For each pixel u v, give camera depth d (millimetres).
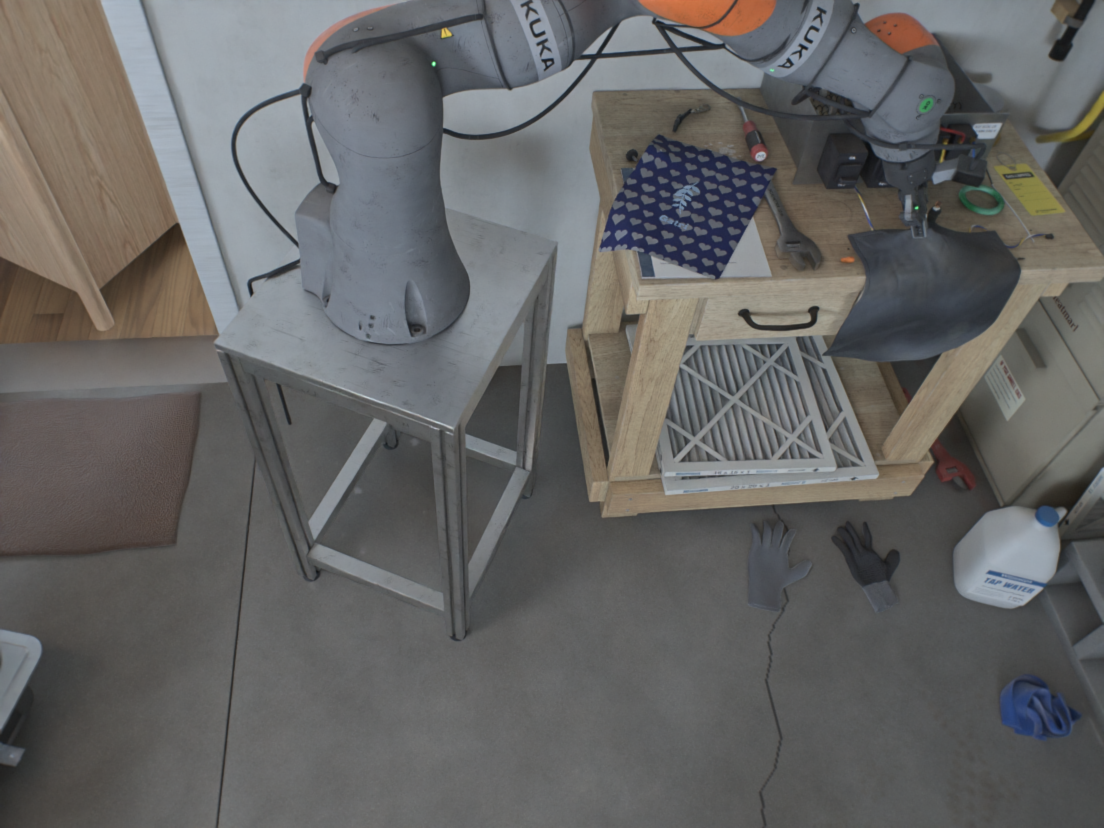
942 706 1913
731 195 1579
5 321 2448
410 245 1273
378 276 1304
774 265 1481
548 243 1534
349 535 2098
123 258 2414
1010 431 2162
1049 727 1860
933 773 1828
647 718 1869
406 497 2167
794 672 1944
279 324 1395
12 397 2295
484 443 2107
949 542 2159
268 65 1652
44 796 1726
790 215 1560
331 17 1589
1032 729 1877
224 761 1784
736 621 2010
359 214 1206
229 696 1859
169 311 2498
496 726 1845
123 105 2207
